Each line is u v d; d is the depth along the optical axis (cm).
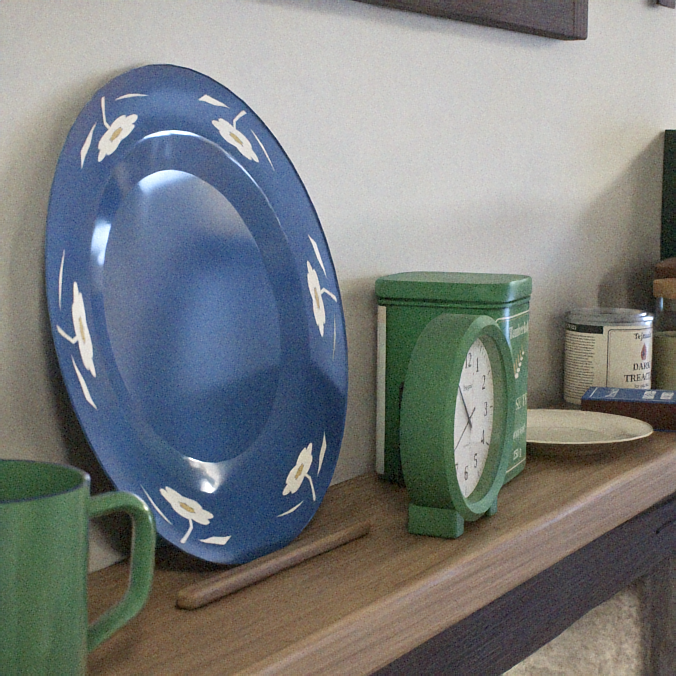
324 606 75.0
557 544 96.0
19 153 74.5
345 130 102.1
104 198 77.8
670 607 174.5
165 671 65.4
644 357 133.1
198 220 85.7
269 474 86.2
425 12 109.1
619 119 148.4
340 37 100.8
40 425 77.1
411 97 110.1
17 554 55.6
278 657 67.7
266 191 90.6
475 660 116.2
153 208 82.3
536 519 93.7
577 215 140.3
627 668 166.9
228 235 88.0
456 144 117.1
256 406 87.6
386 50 106.4
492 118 122.6
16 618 55.9
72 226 74.7
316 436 90.7
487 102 121.6
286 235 91.8
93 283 76.0
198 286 84.6
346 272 103.5
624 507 106.8
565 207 137.6
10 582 55.6
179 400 81.4
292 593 77.2
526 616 124.6
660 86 158.5
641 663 166.6
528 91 128.6
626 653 166.8
